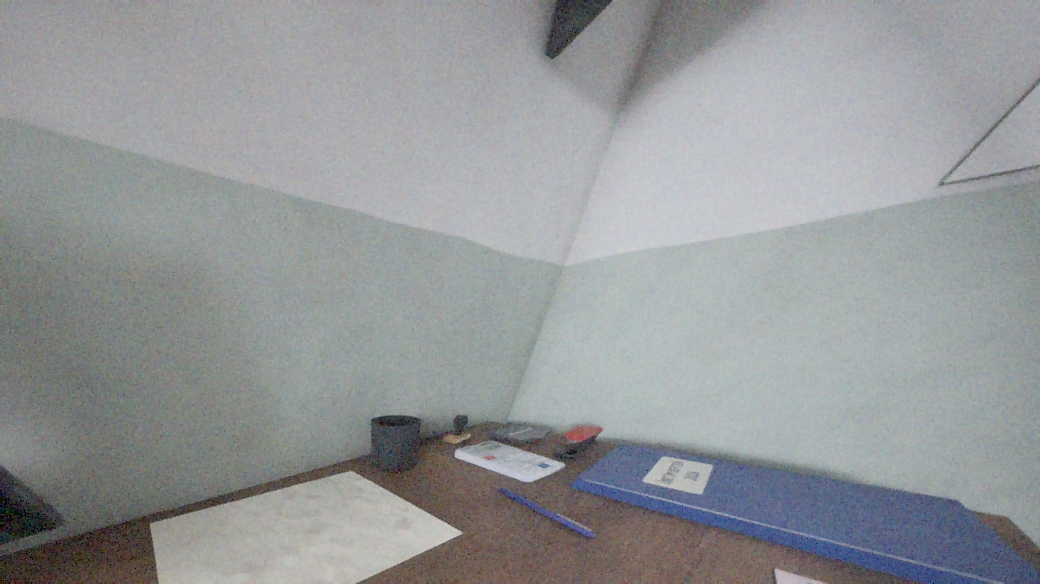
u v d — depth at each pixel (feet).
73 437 0.882
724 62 1.144
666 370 1.697
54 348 0.754
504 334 1.833
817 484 1.155
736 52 1.119
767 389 1.470
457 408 2.007
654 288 1.571
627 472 1.286
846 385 1.307
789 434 1.492
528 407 2.387
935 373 1.154
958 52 0.890
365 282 1.128
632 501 1.155
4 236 0.619
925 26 0.902
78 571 0.870
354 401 1.439
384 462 1.451
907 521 0.921
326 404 1.352
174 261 0.790
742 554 0.888
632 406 1.895
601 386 1.960
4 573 0.868
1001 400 1.093
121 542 0.994
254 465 1.315
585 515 1.095
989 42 0.860
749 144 1.191
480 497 1.233
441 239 1.209
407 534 1.003
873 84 0.988
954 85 0.913
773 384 1.449
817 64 1.032
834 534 0.869
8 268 0.645
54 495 0.939
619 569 0.840
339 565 0.870
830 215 1.147
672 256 1.473
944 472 1.245
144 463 1.041
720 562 0.858
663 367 1.700
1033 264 0.955
